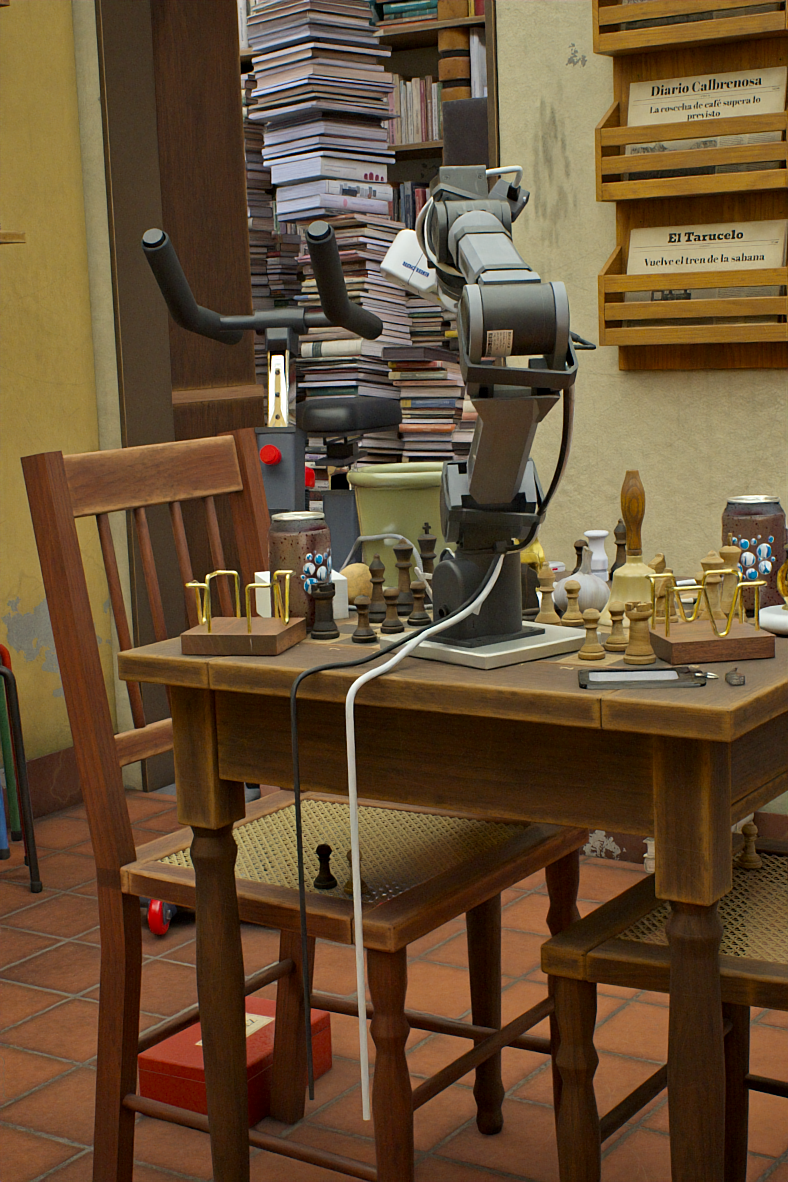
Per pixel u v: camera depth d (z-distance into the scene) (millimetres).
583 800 1620
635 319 3281
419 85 5475
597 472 3468
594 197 3387
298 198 5164
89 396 4110
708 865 1554
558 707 1568
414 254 1902
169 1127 2459
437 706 1636
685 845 1562
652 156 3216
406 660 1740
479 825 2189
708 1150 1606
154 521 4181
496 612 1743
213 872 1872
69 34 3997
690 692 1549
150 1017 2852
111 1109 2128
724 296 3213
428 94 5461
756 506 1880
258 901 1936
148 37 4077
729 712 1482
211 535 2281
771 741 1681
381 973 1856
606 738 1598
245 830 2233
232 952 1889
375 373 5203
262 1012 2620
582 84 3366
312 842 2146
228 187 4423
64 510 2048
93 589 4155
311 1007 2412
